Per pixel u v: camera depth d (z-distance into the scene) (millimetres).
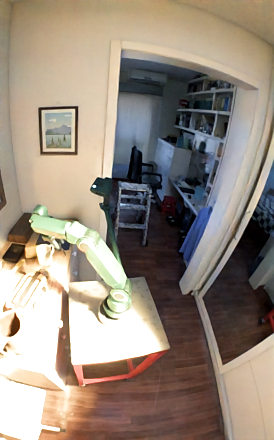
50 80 818
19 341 498
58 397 998
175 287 1942
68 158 1103
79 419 864
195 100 2651
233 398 759
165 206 3218
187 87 3068
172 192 3356
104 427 817
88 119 956
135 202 3603
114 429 803
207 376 1088
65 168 1142
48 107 904
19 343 502
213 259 1508
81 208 1311
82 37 660
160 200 3735
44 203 1301
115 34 642
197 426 736
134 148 3016
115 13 555
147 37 637
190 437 669
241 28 454
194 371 1149
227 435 557
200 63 675
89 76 805
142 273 2115
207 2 363
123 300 622
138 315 757
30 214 1270
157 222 3046
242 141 964
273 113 727
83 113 936
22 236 1069
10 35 620
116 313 662
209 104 2323
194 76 2657
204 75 2287
